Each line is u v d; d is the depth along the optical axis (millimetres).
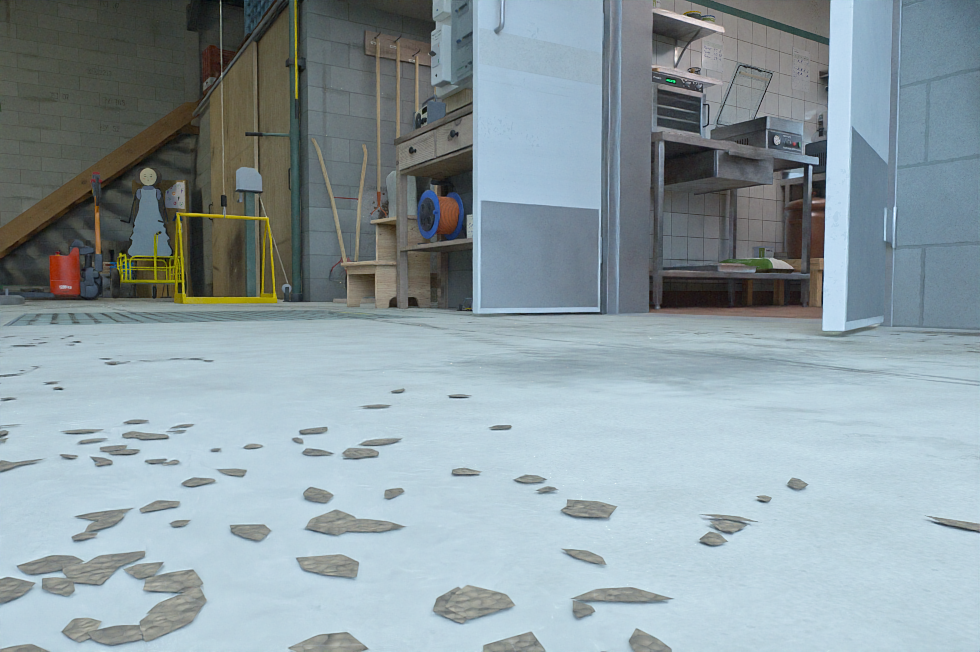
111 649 165
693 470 334
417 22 6313
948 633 174
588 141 2608
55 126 9989
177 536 242
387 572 212
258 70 7022
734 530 245
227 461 350
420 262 3835
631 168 2726
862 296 1475
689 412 496
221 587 200
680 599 193
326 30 5882
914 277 1737
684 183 4040
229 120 7976
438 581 205
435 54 3589
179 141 10850
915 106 1724
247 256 5709
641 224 2767
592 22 2591
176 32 10755
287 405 523
